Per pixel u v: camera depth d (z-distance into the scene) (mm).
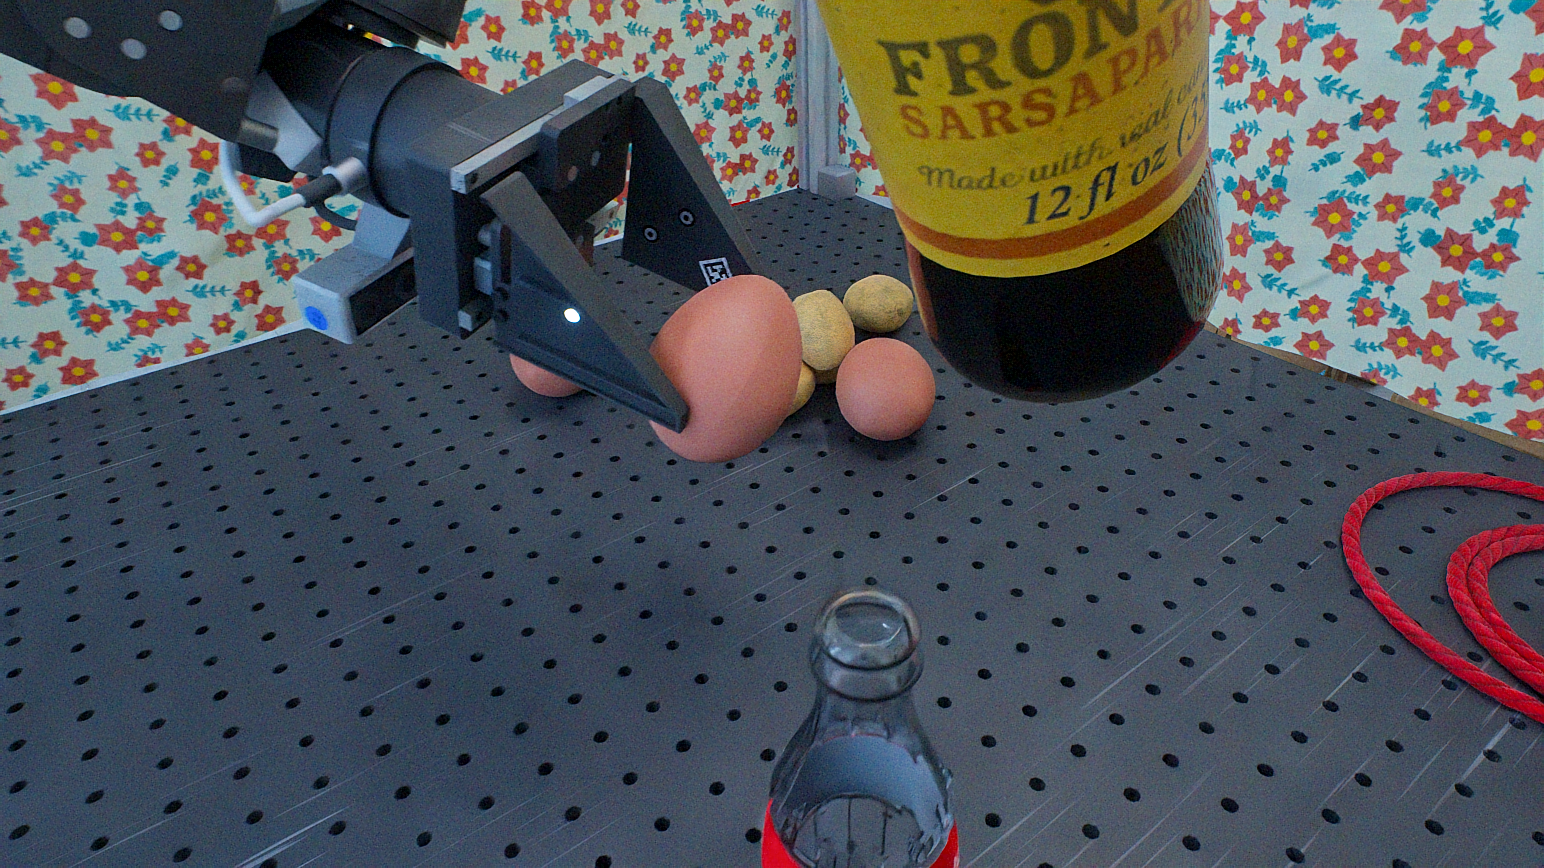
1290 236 587
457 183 283
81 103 571
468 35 685
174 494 528
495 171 295
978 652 406
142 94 281
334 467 545
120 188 602
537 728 380
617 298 730
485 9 684
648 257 384
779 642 416
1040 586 440
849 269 762
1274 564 447
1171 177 149
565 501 510
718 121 856
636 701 390
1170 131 142
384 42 657
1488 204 497
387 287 376
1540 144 468
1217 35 586
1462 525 466
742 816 343
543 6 714
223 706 396
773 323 334
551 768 368
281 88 326
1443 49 491
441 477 533
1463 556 436
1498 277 503
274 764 370
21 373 615
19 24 264
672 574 456
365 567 469
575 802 351
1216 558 452
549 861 331
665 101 350
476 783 359
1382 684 384
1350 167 549
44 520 512
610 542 479
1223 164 617
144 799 358
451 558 472
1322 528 468
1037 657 403
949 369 617
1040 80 128
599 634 424
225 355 672
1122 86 131
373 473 539
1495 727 364
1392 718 369
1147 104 135
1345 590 431
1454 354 534
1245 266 617
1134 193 146
